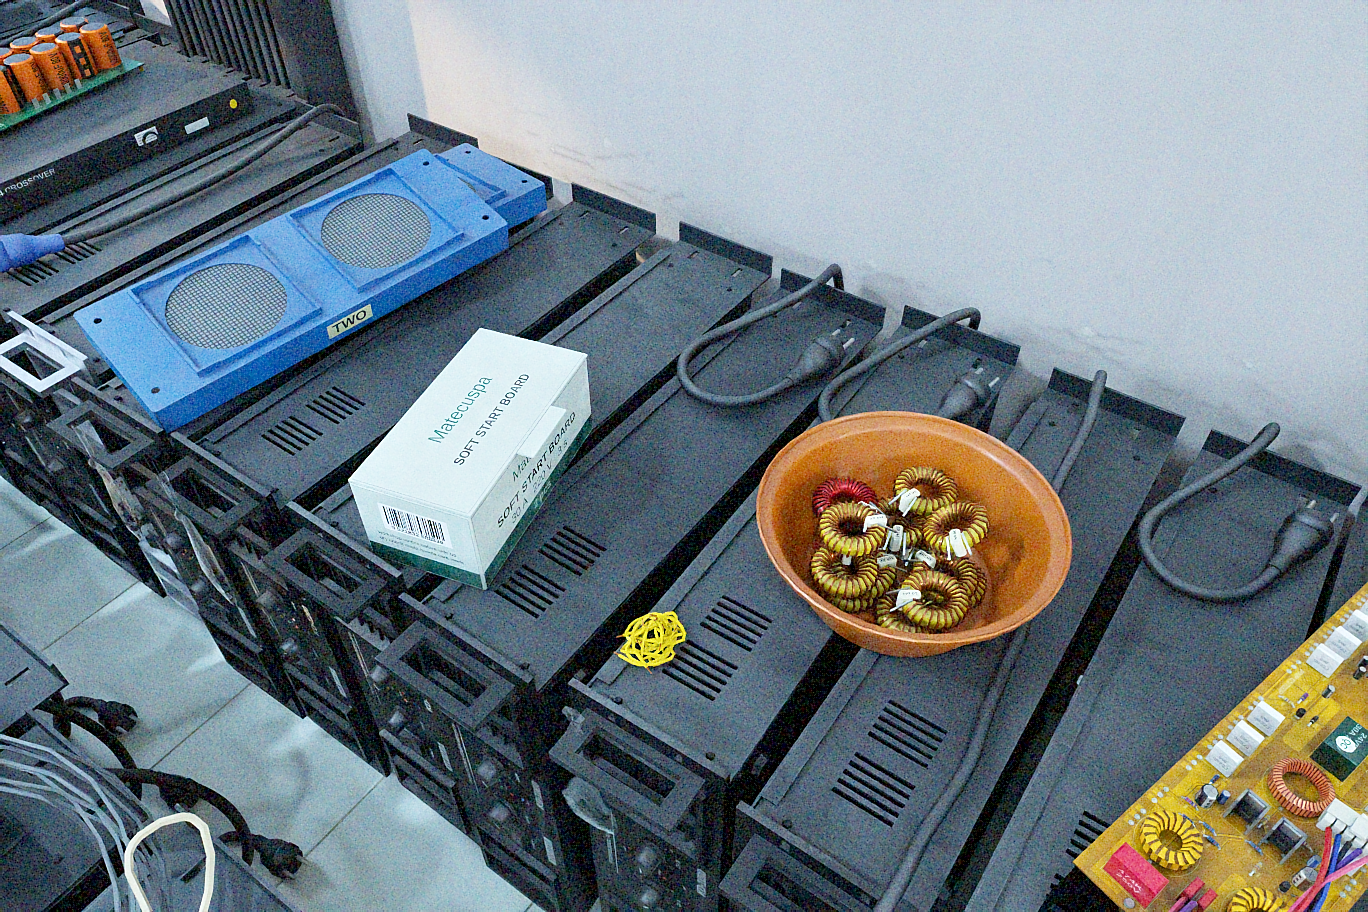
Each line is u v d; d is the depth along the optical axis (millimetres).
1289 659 703
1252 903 574
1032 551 803
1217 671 788
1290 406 992
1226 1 822
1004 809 1215
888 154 1085
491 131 1430
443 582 843
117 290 1146
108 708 1271
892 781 721
